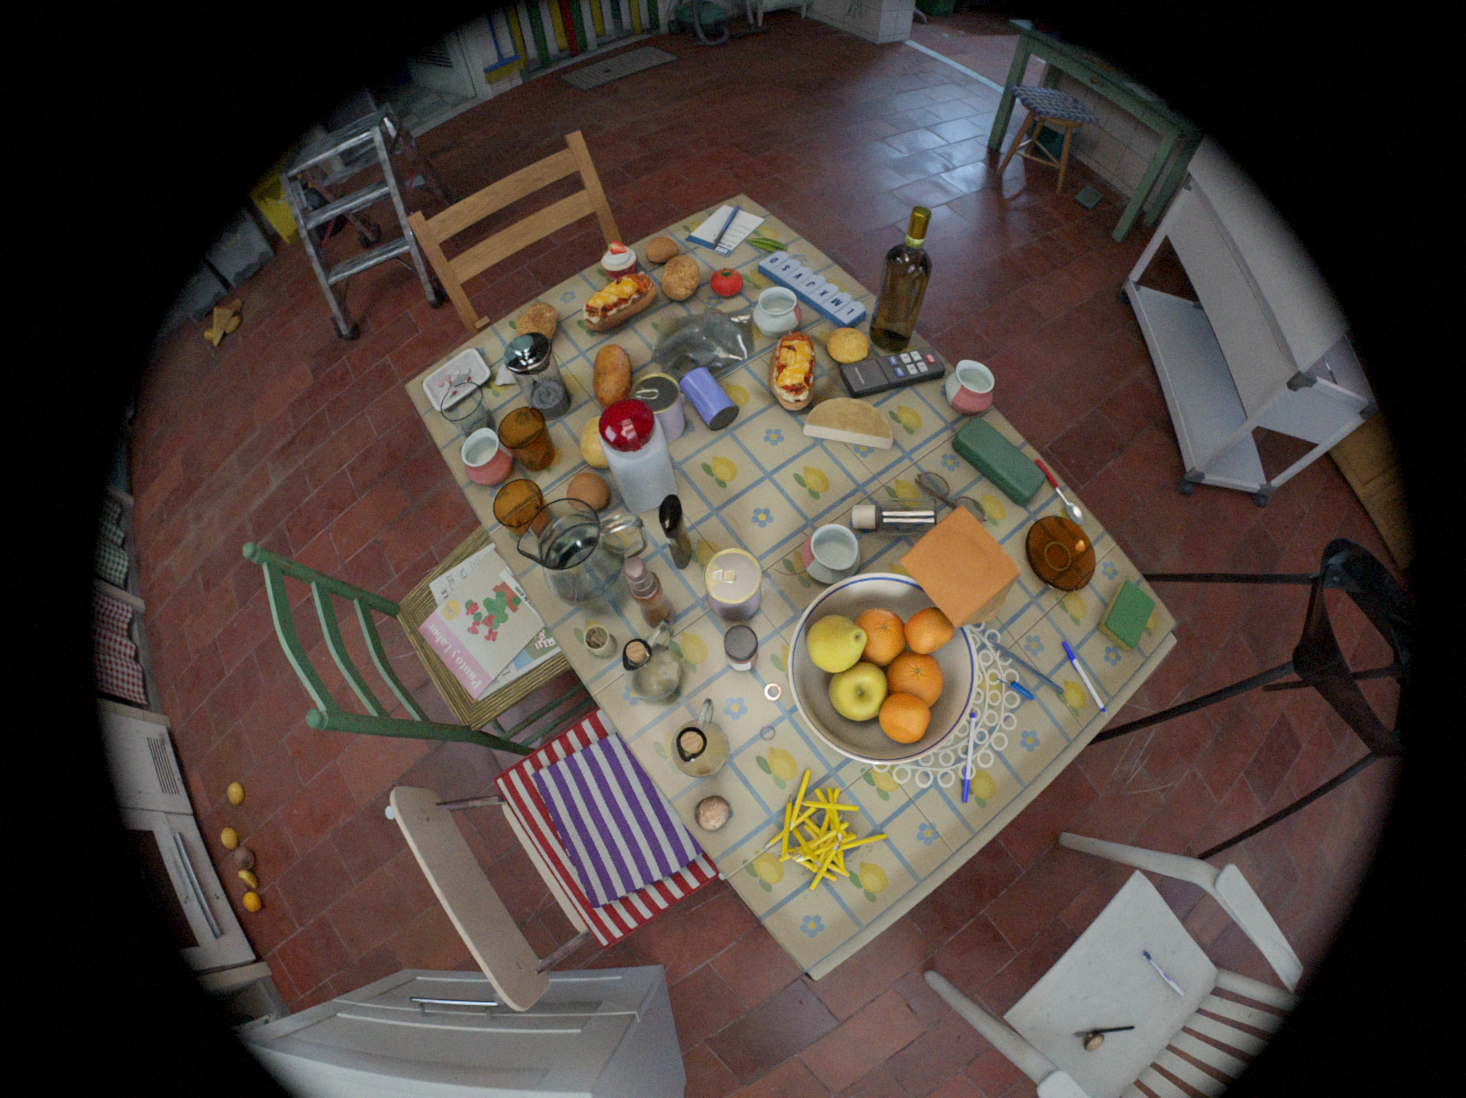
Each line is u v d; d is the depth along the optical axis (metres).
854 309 1.012
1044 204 2.176
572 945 0.953
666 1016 1.316
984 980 1.408
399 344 1.952
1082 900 1.458
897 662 0.778
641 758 0.840
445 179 2.252
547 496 0.944
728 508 0.937
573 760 1.078
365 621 1.057
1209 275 1.438
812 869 0.781
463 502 1.767
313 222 1.504
